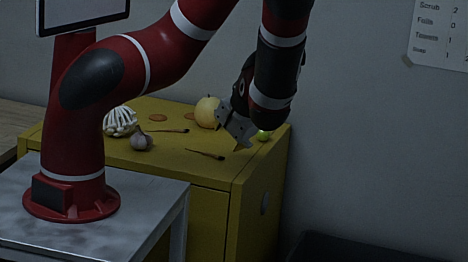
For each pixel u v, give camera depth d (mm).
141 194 2117
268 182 2502
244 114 2167
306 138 2650
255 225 2452
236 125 2207
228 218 2292
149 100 2711
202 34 1935
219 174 2278
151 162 2306
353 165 2635
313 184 2691
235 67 2642
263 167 2411
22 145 2386
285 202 2737
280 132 2572
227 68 2650
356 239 2709
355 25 2499
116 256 1850
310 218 2730
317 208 2713
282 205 2743
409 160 2581
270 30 1757
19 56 2838
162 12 2652
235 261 2317
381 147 2592
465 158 2532
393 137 2572
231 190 2252
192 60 1994
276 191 2622
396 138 2571
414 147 2564
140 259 1919
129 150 2362
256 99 1925
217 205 2276
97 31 2732
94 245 1883
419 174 2586
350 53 2529
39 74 2839
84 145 1929
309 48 2558
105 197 2041
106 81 1842
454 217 2597
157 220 2007
